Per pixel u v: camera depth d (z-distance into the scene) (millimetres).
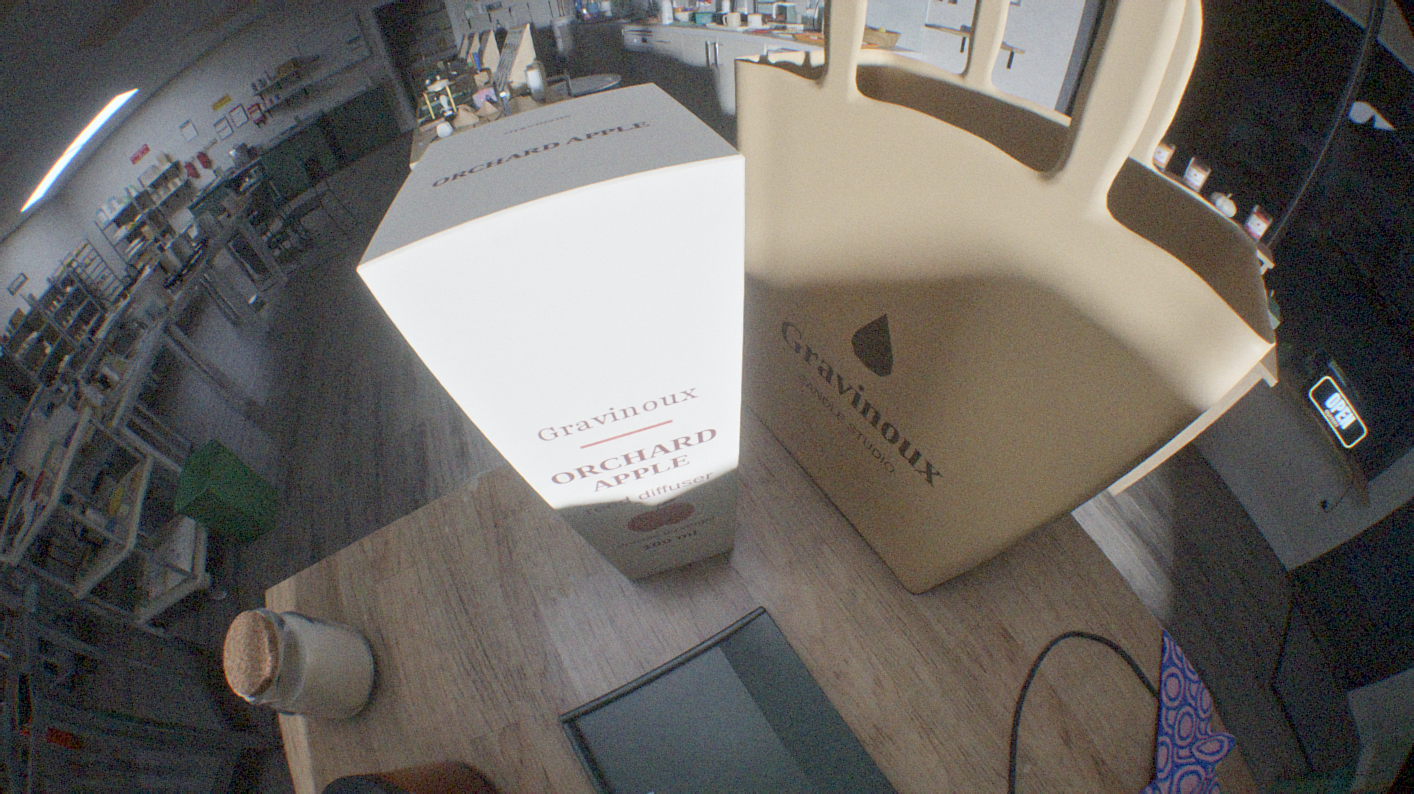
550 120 91
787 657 207
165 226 3056
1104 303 76
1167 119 78
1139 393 74
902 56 168
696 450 141
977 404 131
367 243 2579
